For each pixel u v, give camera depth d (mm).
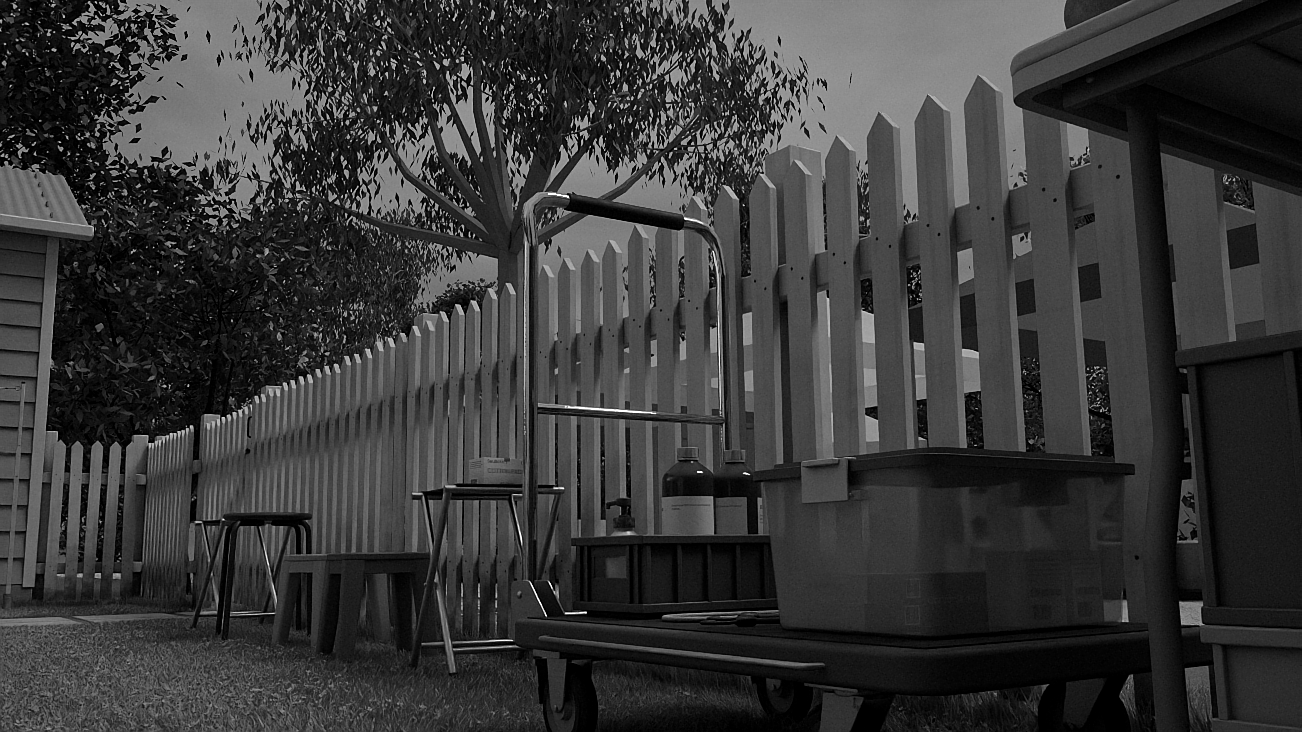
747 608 1728
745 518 1786
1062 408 1745
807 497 1298
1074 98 1000
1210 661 1305
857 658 1124
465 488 2630
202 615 4582
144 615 6057
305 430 4880
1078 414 1721
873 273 2106
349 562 3055
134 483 7636
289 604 3657
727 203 2497
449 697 2112
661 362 2663
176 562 6780
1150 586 937
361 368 4359
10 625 5248
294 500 4933
